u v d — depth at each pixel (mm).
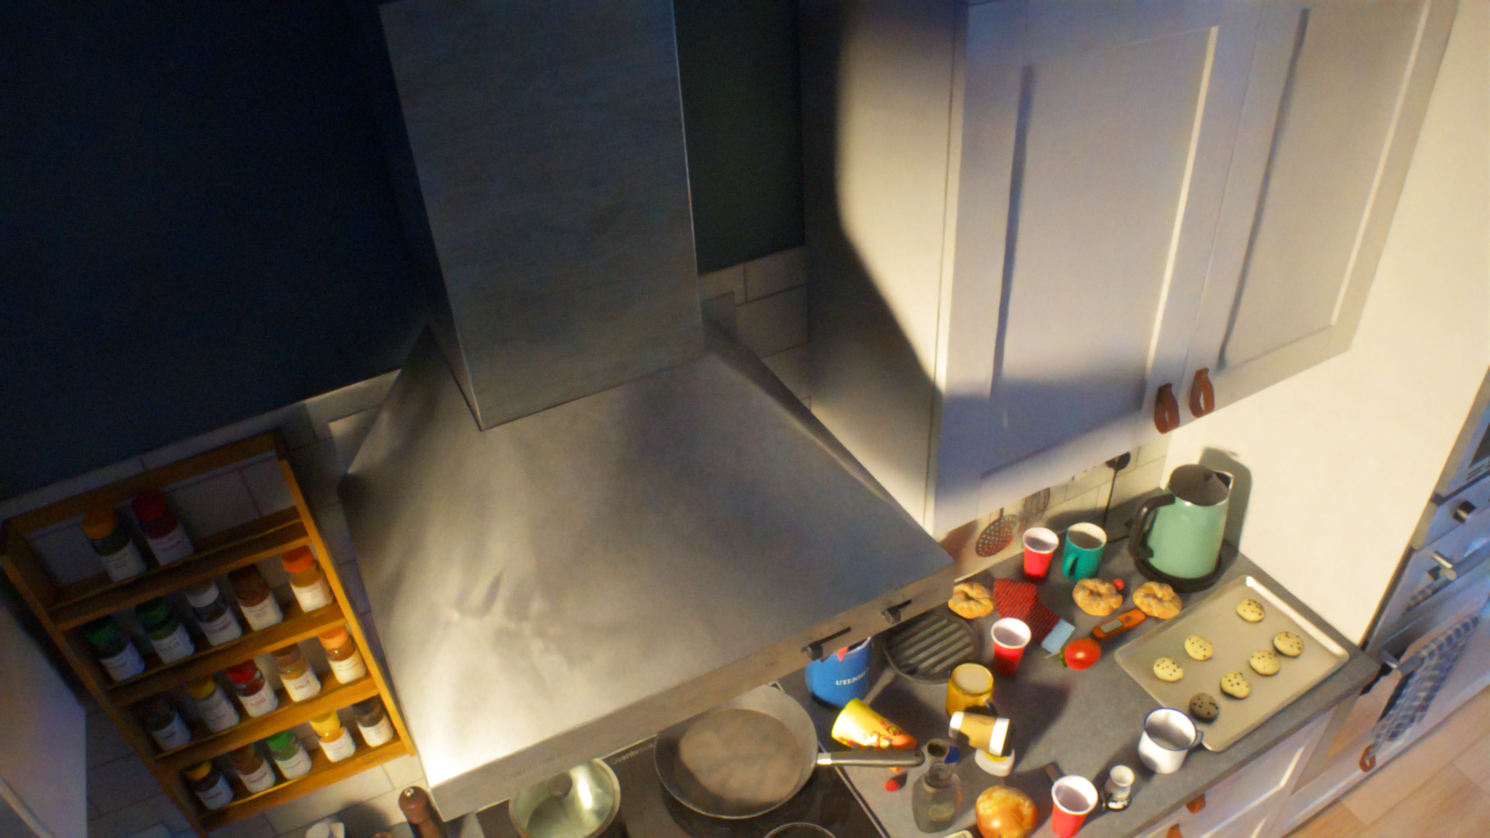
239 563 1207
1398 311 1569
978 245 1132
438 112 857
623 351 1084
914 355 1270
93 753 1335
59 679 1181
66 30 891
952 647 1938
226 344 1134
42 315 1018
